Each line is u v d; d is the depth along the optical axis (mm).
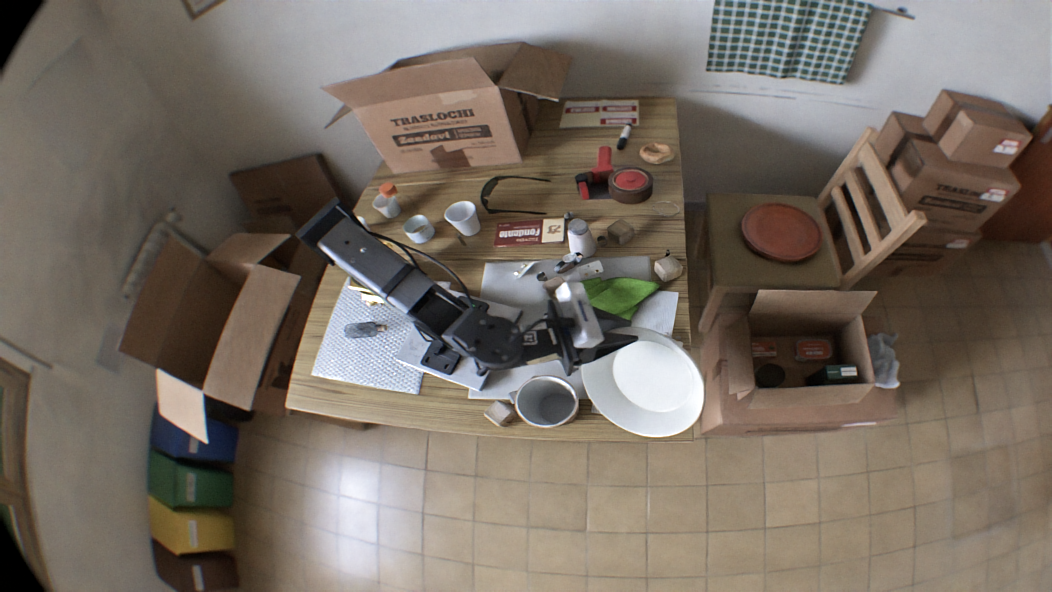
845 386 920
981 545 1133
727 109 1360
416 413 745
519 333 431
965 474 1311
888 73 1122
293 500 1196
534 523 1258
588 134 1154
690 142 1530
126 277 875
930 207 1309
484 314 430
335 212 472
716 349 1219
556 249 943
